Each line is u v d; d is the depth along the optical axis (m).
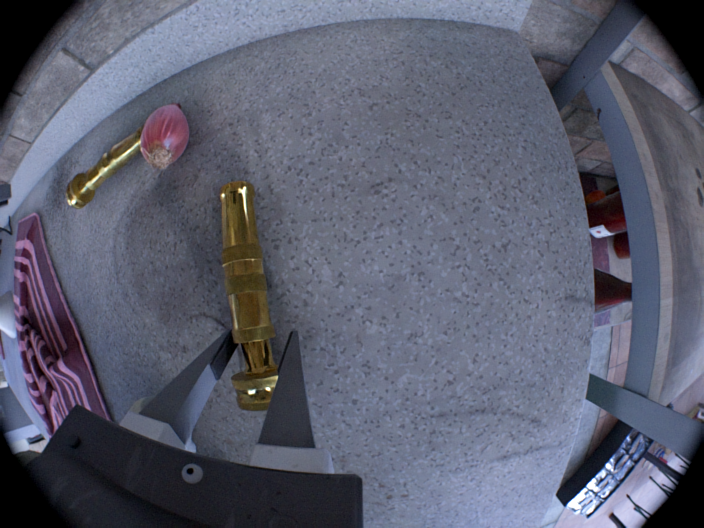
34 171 0.194
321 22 0.160
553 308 0.138
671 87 0.098
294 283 0.156
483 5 0.125
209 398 0.159
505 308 0.142
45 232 0.206
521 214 0.143
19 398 0.253
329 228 0.155
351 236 0.153
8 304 0.218
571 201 0.138
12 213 0.256
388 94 0.155
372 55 0.158
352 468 0.146
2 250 0.280
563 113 0.282
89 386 0.174
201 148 0.169
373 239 0.152
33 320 0.203
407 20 0.157
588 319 0.133
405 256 0.149
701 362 0.098
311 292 0.154
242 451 0.155
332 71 0.160
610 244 0.467
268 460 0.066
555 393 0.134
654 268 0.130
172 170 0.171
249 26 0.150
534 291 0.140
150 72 0.162
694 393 0.669
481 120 0.147
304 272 0.155
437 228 0.148
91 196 0.181
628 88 0.128
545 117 0.142
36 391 0.177
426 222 0.149
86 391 0.175
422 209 0.150
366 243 0.152
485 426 0.139
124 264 0.174
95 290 0.179
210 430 0.158
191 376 0.102
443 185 0.149
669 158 0.120
